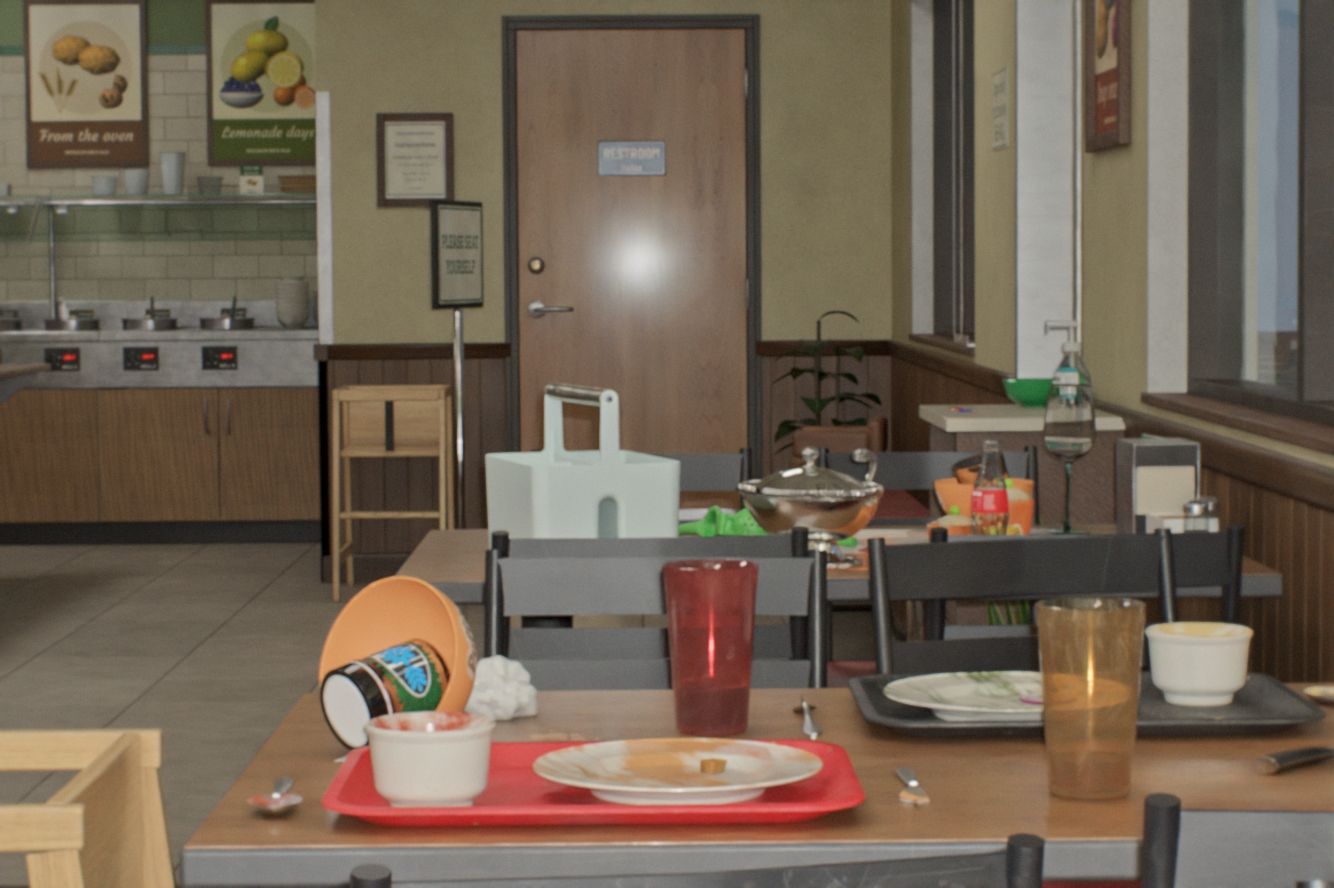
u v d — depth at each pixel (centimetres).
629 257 1050.7
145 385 1201.8
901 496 873.8
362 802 220.9
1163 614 340.5
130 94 1262.1
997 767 238.0
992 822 214.6
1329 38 429.4
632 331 1052.4
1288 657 410.6
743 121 1048.0
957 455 496.3
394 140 1047.2
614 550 344.0
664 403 1054.1
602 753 234.0
